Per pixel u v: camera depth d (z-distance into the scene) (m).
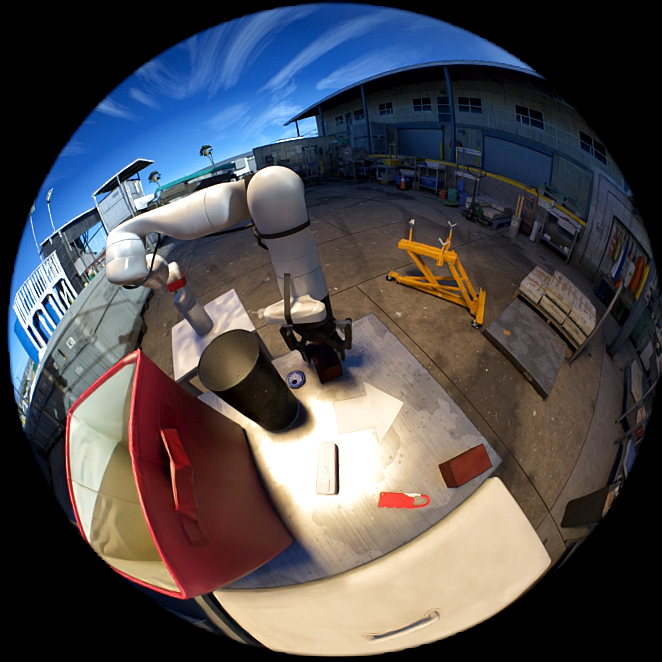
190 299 0.645
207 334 0.759
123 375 0.163
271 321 0.282
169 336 1.913
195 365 0.657
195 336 0.762
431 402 0.368
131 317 1.733
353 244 2.660
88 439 0.119
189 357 0.686
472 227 2.963
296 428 0.369
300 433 0.362
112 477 0.127
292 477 0.304
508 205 3.110
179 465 0.120
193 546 0.067
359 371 0.440
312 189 6.194
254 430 0.370
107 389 0.152
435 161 4.198
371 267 2.226
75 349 0.793
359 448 0.331
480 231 2.846
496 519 0.186
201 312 0.709
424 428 0.337
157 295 2.711
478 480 0.242
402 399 0.384
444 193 4.228
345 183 6.441
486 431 0.958
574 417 0.719
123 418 0.189
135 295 2.122
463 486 0.244
